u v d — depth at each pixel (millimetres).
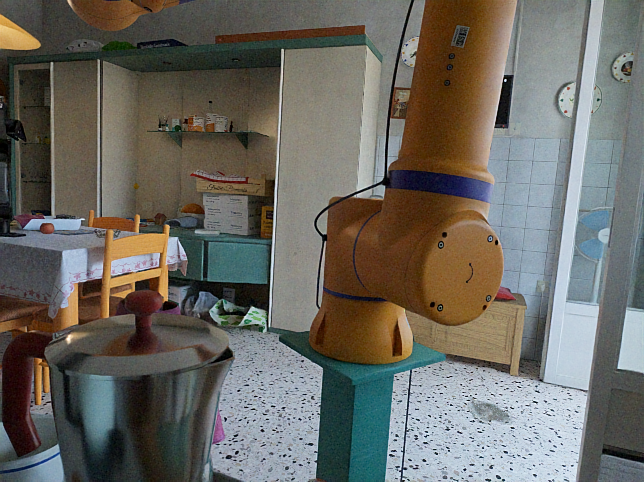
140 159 4106
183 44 3495
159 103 3977
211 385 214
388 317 791
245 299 3837
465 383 2619
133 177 4110
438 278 591
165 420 200
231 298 3666
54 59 3776
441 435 2034
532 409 2344
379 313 783
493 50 610
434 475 1740
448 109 612
